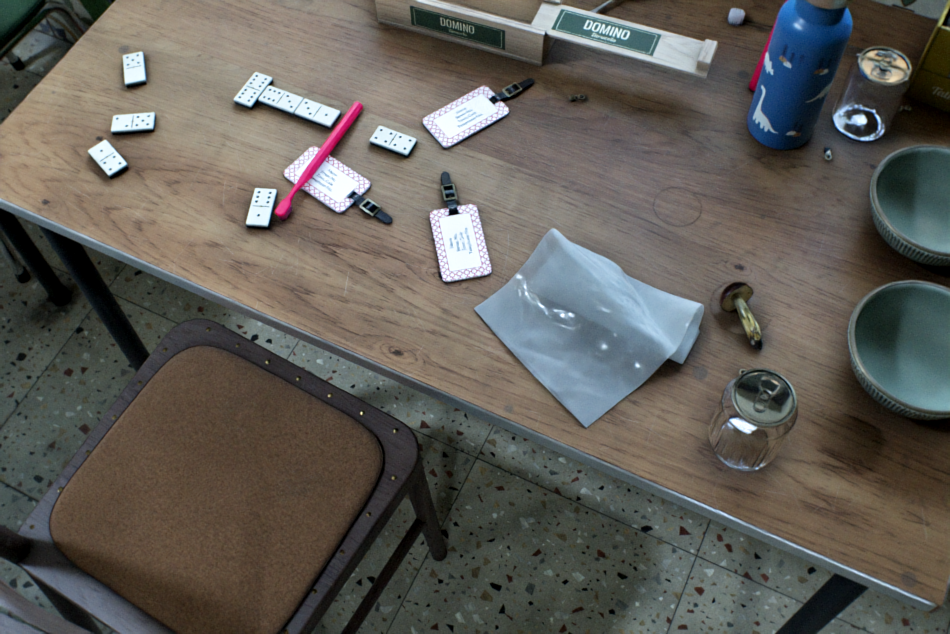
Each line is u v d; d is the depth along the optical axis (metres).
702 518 1.643
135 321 1.872
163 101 1.147
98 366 1.826
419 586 1.601
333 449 1.224
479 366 0.958
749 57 1.153
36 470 1.724
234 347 1.318
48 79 1.171
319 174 1.080
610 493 1.671
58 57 2.236
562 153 1.088
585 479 1.685
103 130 1.127
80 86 1.163
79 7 2.116
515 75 1.149
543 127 1.108
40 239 1.977
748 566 1.600
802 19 0.948
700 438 0.913
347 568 1.167
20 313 1.890
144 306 1.889
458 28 1.156
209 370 1.287
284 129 1.118
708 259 1.012
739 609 1.565
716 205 1.046
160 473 1.214
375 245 1.034
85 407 1.783
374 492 1.208
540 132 1.104
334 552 1.172
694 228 1.032
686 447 0.909
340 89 1.147
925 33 1.165
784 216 1.036
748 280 0.998
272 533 1.171
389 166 1.086
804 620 1.092
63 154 1.111
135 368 1.506
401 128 1.114
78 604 1.150
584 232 1.034
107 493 1.203
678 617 1.562
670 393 0.937
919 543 0.856
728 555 1.610
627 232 1.032
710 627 1.553
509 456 1.710
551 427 0.923
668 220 1.038
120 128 1.117
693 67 1.085
